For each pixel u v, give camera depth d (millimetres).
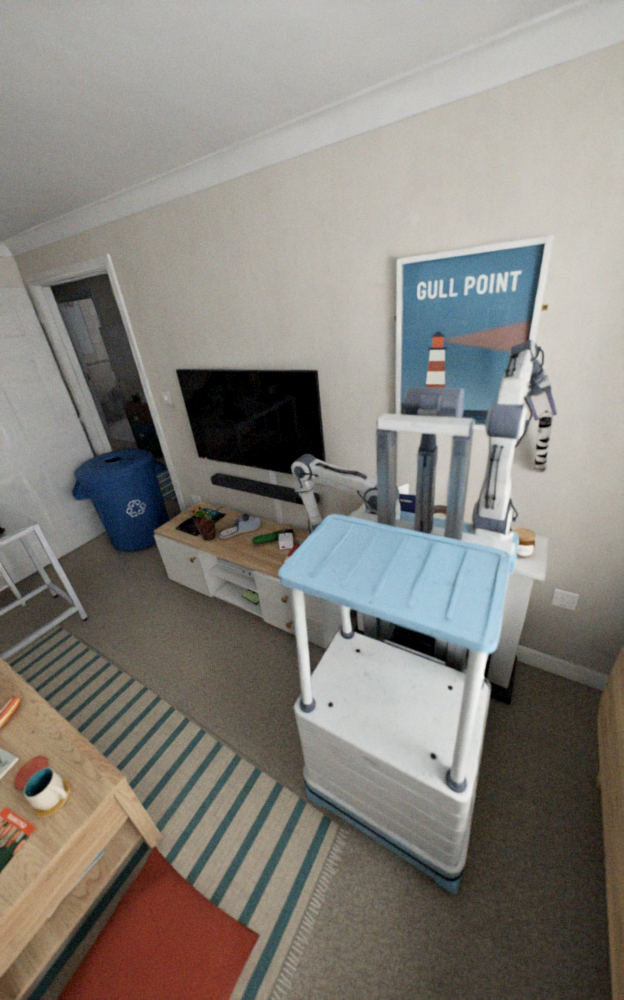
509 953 1071
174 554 2360
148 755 1652
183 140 1334
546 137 1033
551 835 1282
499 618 729
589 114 975
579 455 1336
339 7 794
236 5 755
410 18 853
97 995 983
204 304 1925
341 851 1303
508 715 1642
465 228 1218
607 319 1135
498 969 1048
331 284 1532
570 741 1528
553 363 1255
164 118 1165
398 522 1229
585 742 1519
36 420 2796
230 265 1742
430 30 902
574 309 1165
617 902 849
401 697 1141
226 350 1985
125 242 2021
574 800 1359
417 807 1016
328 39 891
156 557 2980
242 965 1052
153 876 1218
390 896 1195
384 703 1130
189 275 1893
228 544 2169
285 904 1203
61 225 2184
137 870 1314
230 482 2324
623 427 1232
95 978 1011
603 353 1175
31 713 1408
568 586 1574
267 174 1471
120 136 1248
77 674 2070
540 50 959
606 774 1076
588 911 1124
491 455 1023
